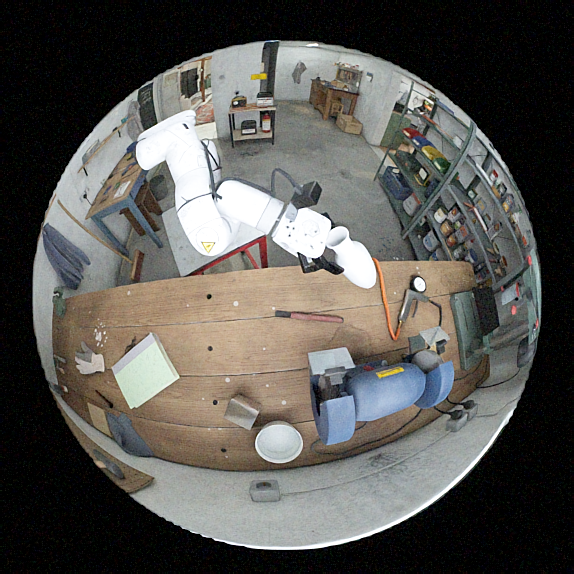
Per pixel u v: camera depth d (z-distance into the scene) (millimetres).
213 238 336
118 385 483
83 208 825
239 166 2075
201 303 608
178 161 297
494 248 860
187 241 832
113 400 458
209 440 467
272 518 195
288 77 2440
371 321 621
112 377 489
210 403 510
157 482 247
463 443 233
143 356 501
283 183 1988
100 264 1216
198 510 178
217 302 613
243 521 171
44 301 403
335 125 2722
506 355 620
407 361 501
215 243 341
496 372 533
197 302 608
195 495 252
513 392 183
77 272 797
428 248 1659
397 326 620
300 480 379
